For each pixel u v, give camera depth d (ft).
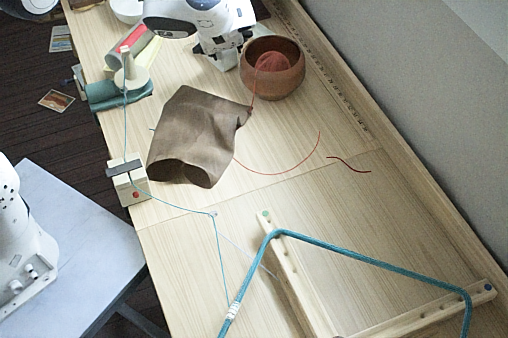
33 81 9.040
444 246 3.725
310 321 3.236
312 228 3.835
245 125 4.415
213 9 3.534
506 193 3.204
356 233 3.803
